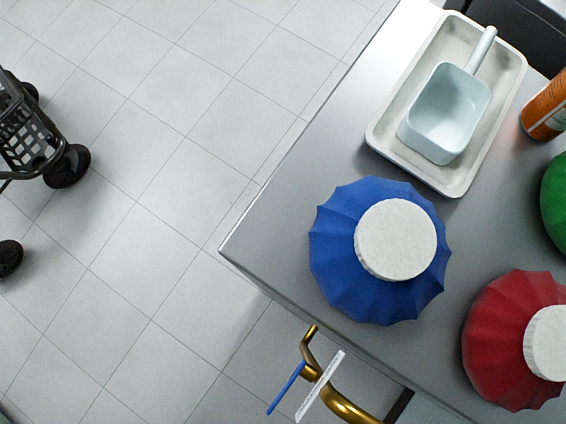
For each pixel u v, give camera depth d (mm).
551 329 388
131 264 1478
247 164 1548
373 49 577
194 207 1518
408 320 497
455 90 551
